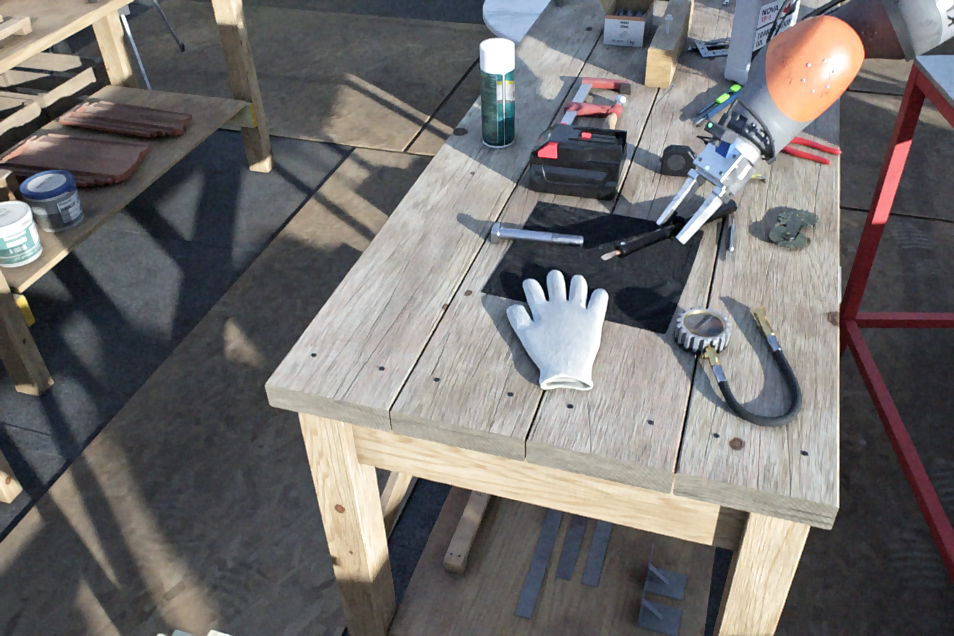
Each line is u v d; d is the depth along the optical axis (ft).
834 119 5.388
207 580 6.170
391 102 12.319
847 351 7.812
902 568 6.027
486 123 5.186
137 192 8.643
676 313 3.946
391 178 10.606
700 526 3.637
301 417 3.934
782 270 4.173
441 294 4.127
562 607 5.113
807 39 3.961
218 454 7.121
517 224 4.584
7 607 6.059
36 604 6.069
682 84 5.879
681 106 5.615
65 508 6.736
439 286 4.178
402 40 14.169
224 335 8.336
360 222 9.841
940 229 9.276
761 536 3.448
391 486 5.478
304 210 10.094
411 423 3.530
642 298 4.038
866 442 6.948
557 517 5.621
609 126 5.259
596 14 6.990
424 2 15.666
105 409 7.638
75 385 7.902
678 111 5.560
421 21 14.824
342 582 4.739
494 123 5.156
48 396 7.800
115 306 8.823
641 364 3.685
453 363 3.736
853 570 6.030
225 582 6.151
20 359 7.521
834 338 3.768
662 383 3.588
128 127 9.514
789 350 3.718
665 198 4.732
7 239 7.445
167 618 5.942
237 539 6.441
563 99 5.777
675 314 3.941
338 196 10.315
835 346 3.727
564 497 3.804
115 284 9.127
